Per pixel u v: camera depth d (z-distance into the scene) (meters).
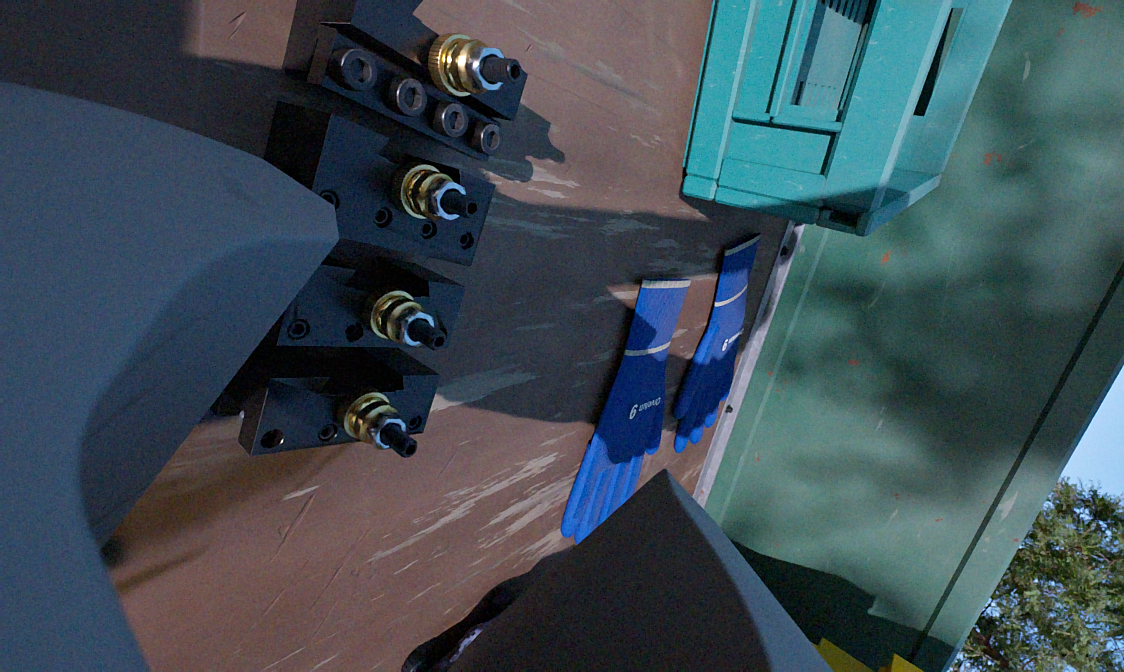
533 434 0.310
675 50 0.284
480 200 0.172
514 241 0.238
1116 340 0.441
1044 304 0.470
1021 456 0.488
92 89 0.115
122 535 0.151
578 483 0.364
